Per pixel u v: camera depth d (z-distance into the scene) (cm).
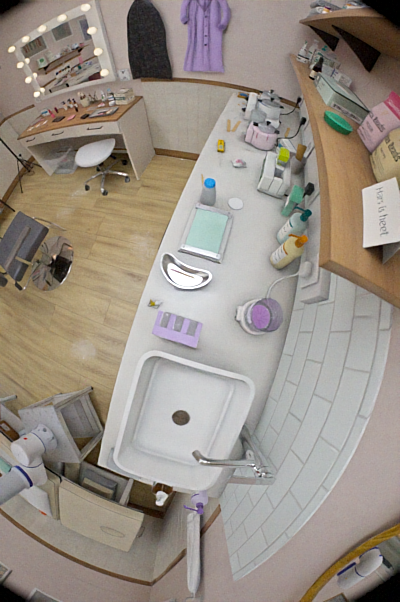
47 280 152.8
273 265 62.9
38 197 173.0
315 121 20.7
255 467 32.6
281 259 56.4
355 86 20.9
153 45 49.8
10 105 77.4
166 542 63.3
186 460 51.8
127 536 59.2
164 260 62.1
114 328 149.5
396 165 13.0
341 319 34.7
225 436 47.7
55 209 168.7
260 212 66.9
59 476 75.1
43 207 169.9
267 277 63.0
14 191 177.9
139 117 116.9
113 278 155.8
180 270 63.2
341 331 33.6
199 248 62.2
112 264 157.7
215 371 47.0
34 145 128.1
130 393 46.0
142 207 166.2
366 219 16.4
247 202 67.6
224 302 61.7
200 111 112.2
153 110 117.4
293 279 62.9
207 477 44.2
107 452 53.2
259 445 47.1
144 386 52.7
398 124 9.9
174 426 54.0
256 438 51.1
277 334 60.1
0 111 78.8
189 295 62.1
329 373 33.0
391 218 12.8
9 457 66.5
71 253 158.1
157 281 62.8
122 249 159.7
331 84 18.2
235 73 69.5
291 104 79.8
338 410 25.8
